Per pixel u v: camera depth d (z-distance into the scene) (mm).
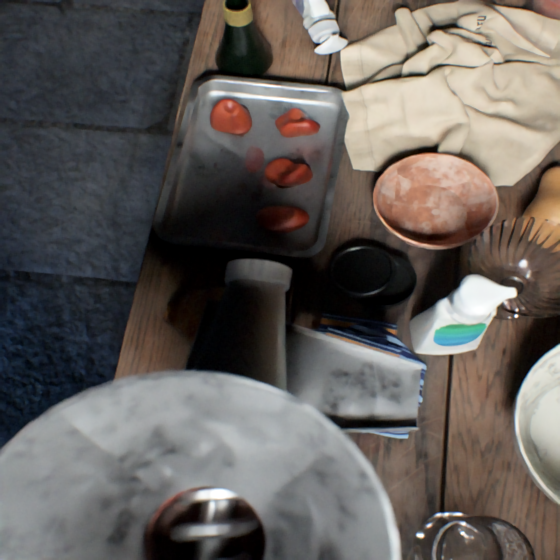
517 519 715
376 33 933
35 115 1895
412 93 858
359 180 861
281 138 879
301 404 372
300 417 379
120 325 1675
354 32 944
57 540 393
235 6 843
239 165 865
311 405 597
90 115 1894
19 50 1975
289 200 847
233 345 516
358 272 788
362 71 917
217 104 865
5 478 368
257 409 389
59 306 1694
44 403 1608
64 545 396
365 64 921
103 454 403
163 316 786
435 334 713
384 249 826
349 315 797
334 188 822
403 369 621
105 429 394
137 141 1863
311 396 599
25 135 1872
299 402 372
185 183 856
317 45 936
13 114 1897
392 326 788
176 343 786
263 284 542
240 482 436
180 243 798
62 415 376
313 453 386
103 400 382
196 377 379
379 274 782
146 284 812
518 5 959
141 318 797
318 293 807
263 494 430
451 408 757
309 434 382
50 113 1897
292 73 919
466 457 738
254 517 497
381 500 354
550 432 742
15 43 1984
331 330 771
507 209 845
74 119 1890
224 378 377
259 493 432
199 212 841
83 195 1805
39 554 383
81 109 1902
